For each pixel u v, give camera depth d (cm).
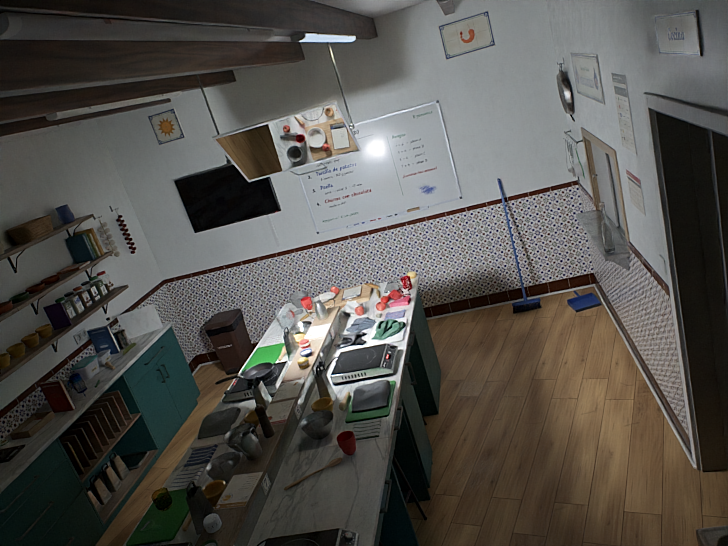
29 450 386.5
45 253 490.8
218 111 574.5
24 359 417.1
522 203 567.1
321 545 223.4
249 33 209.0
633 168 330.3
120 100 369.9
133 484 464.6
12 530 355.1
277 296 636.4
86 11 116.9
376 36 522.9
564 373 458.7
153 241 633.2
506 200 567.3
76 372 475.7
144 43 274.4
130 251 602.2
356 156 571.3
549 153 548.3
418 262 602.0
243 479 264.8
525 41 517.6
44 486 384.0
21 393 437.5
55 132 533.9
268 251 620.0
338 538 224.9
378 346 369.0
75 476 410.5
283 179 590.2
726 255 282.2
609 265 478.5
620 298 461.9
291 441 308.5
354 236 600.2
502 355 510.5
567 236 572.8
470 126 548.9
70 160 545.0
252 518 253.1
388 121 555.7
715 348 302.6
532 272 590.1
